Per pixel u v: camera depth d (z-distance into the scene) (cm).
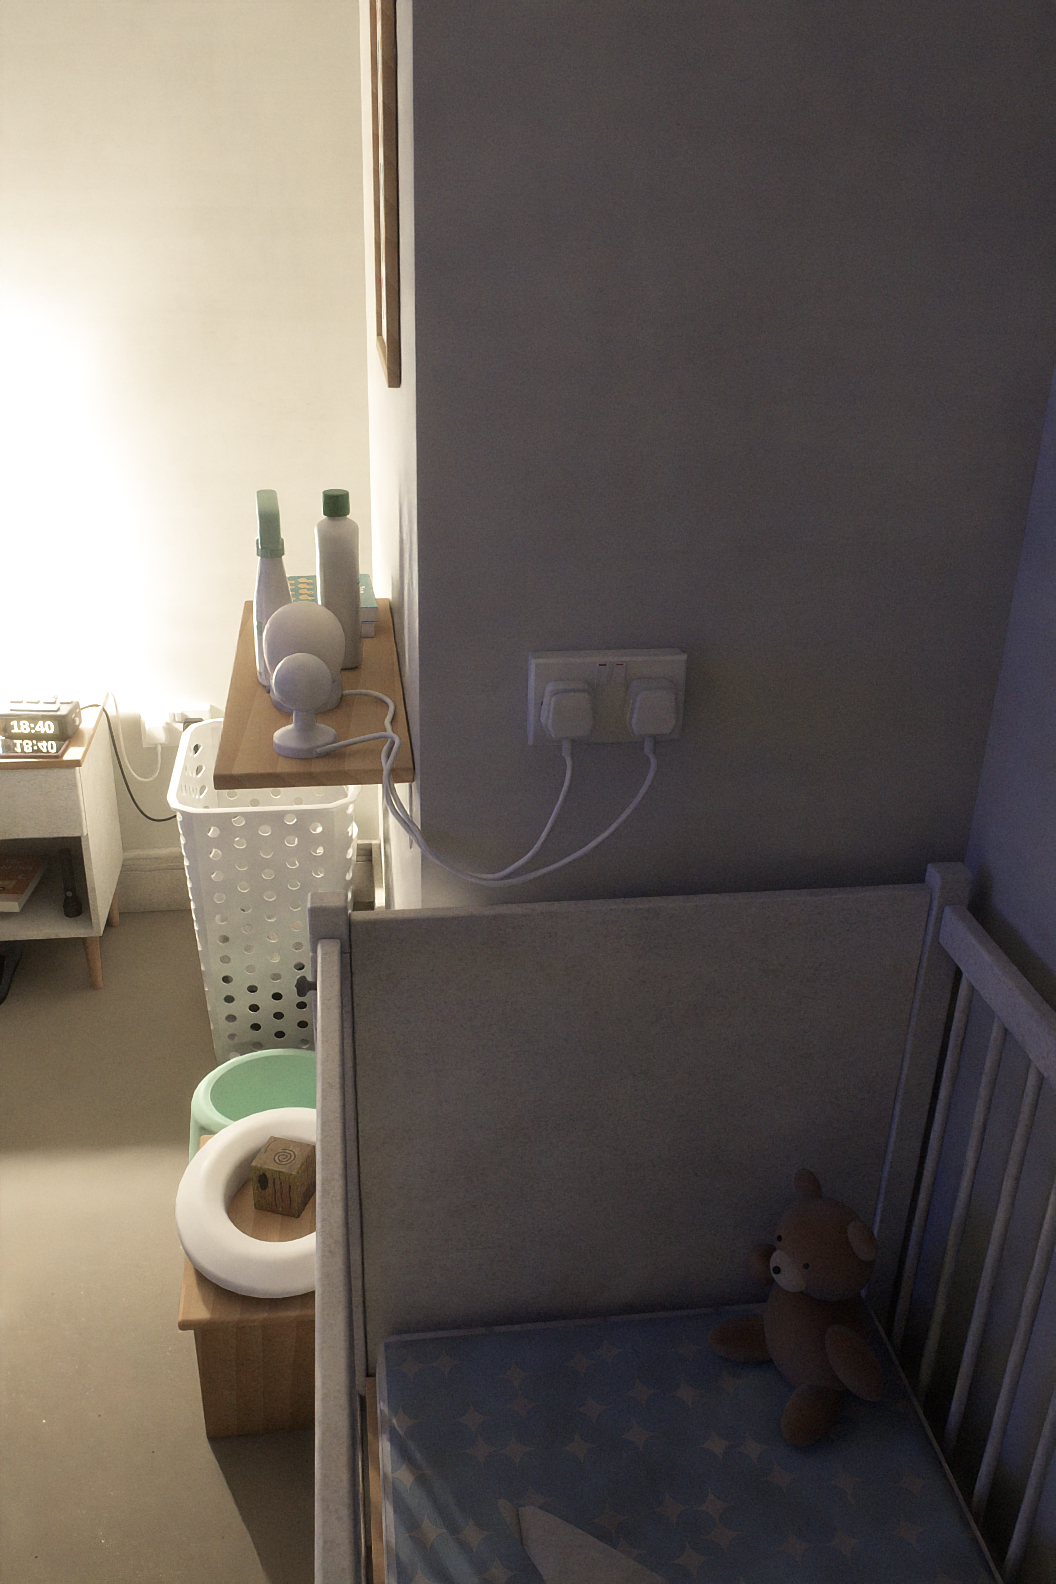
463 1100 136.7
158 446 260.2
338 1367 80.4
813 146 108.4
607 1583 120.3
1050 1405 116.2
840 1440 134.7
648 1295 152.1
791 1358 135.6
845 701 130.3
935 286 114.5
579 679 122.5
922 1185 141.6
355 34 234.8
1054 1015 115.9
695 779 131.7
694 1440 134.4
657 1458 132.4
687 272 111.3
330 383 259.6
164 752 287.2
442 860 129.1
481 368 112.3
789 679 128.5
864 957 136.0
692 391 115.5
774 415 117.4
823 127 107.8
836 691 129.8
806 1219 131.9
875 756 133.4
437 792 128.5
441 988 130.5
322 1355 81.2
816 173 109.3
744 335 114.1
